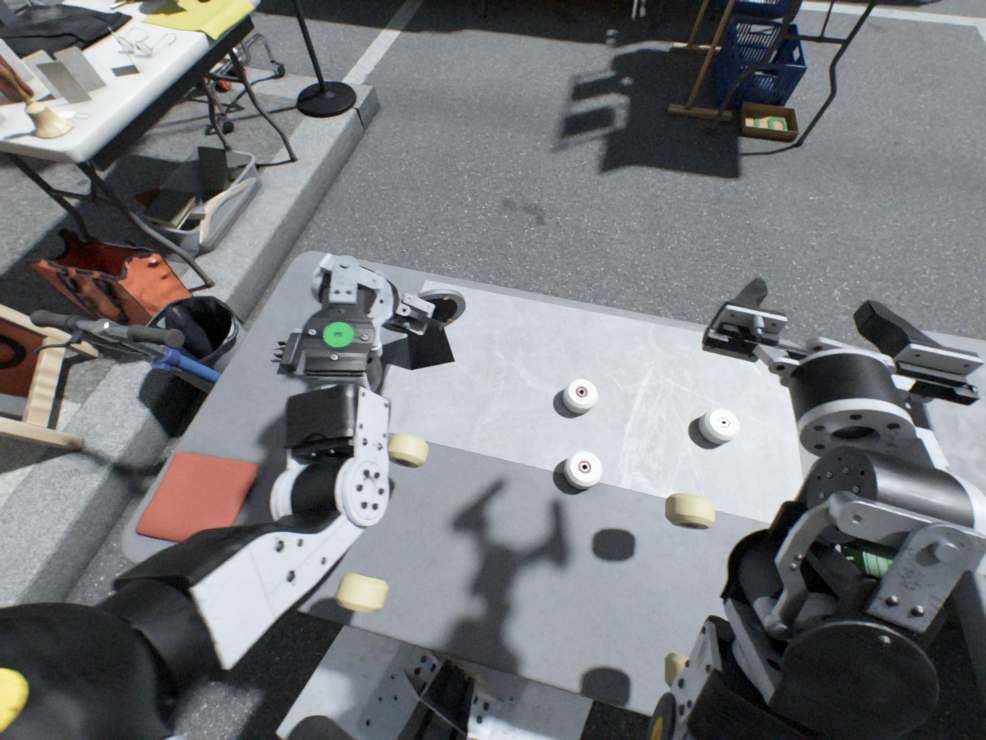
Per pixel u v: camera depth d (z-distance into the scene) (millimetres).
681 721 273
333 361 369
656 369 722
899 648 205
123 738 156
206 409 686
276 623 256
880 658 207
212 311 1329
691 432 666
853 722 215
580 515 606
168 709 206
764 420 676
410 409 685
